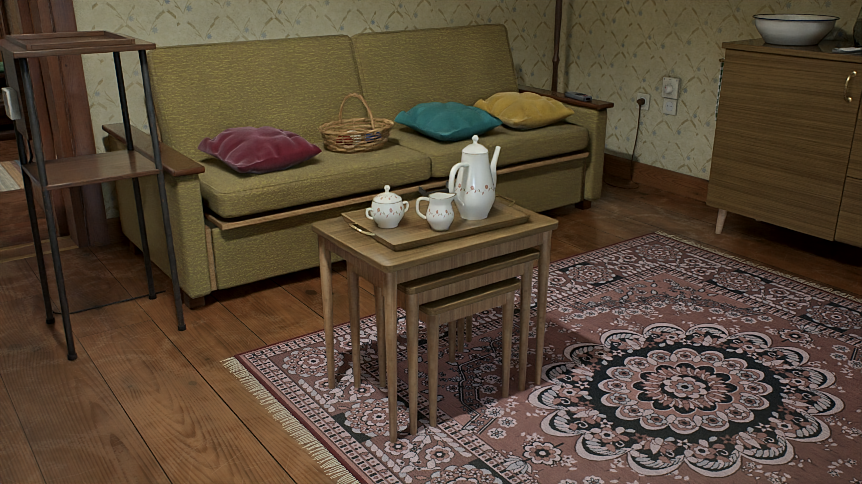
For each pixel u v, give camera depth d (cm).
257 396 236.0
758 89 331.0
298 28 382.7
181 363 255.1
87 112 336.5
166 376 247.4
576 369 249.8
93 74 335.7
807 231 326.3
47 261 337.9
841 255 343.2
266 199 287.9
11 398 235.7
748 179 343.4
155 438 216.3
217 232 286.5
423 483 196.9
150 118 250.8
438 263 203.8
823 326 278.1
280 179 291.9
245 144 296.2
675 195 426.0
